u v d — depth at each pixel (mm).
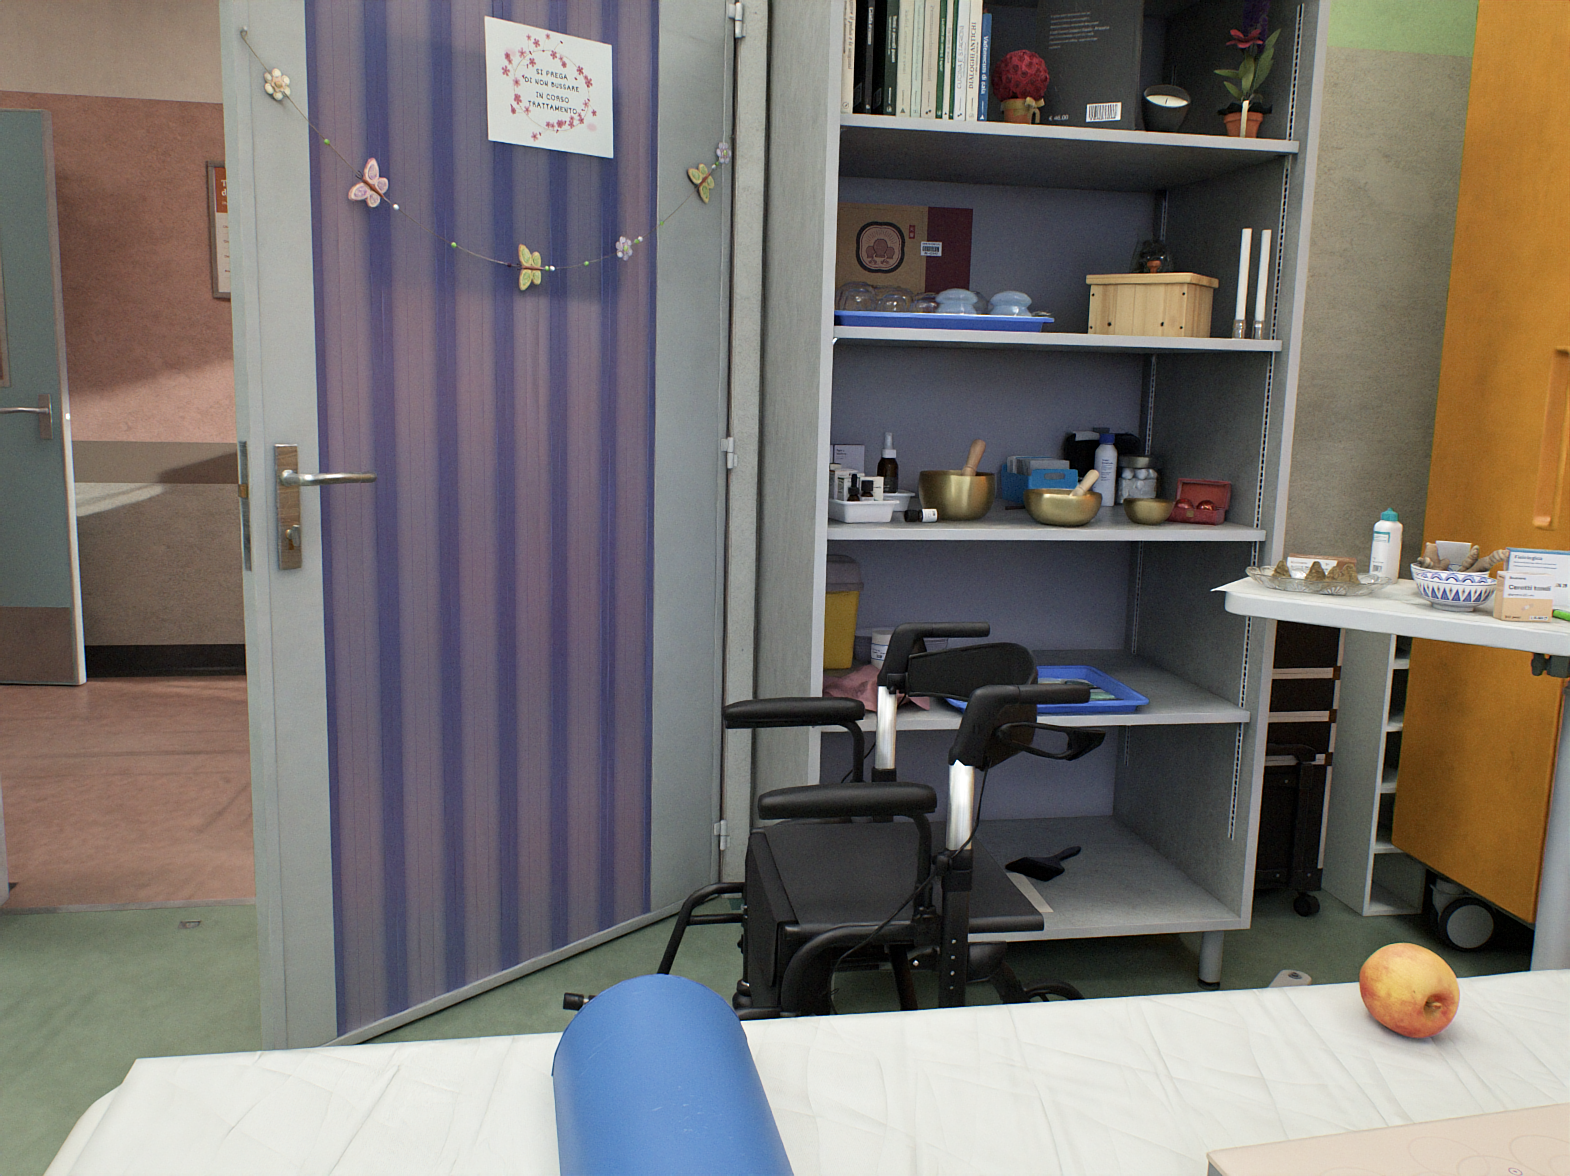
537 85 2417
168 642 5148
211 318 4985
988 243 2953
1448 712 2813
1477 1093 1005
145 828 3444
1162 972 2762
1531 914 2578
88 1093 2207
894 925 1741
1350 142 3088
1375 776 3029
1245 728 2616
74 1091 2212
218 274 4954
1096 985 2695
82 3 4738
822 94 2279
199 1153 887
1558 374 2520
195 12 4807
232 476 5089
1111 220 2994
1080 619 3140
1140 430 3080
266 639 2142
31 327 4665
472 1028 2455
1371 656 3044
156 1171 867
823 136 2272
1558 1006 1150
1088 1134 937
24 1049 2340
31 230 4611
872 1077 1005
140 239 4898
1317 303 3139
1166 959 2825
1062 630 3137
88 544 5038
